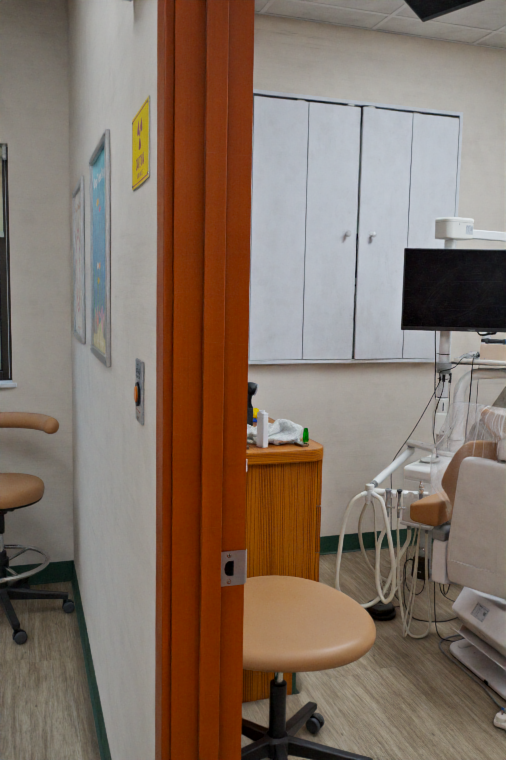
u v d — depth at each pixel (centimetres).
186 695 117.4
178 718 117.4
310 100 363.6
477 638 279.2
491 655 266.4
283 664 183.5
